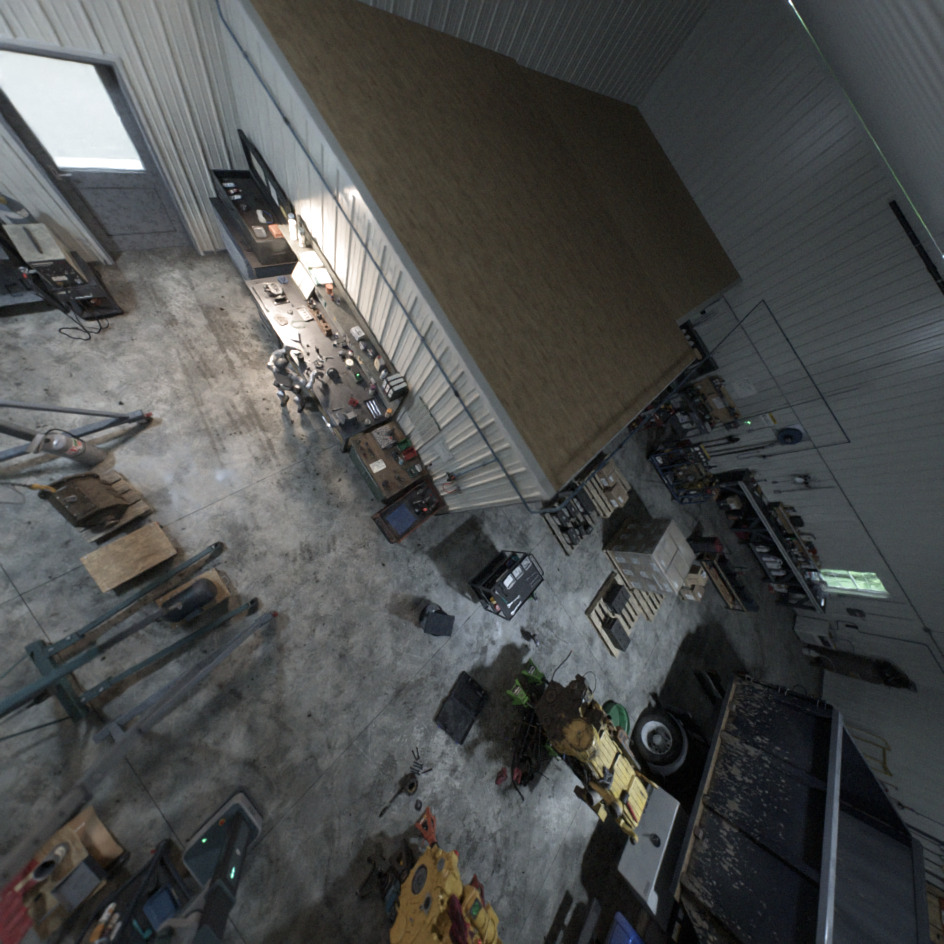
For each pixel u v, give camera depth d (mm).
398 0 3172
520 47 4258
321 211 2905
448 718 4119
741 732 4625
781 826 3678
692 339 7822
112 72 2671
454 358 2451
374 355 3351
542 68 4712
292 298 3874
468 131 3265
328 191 2544
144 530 3176
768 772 4118
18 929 1999
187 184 3542
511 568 4296
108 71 2672
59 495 2774
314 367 3760
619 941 3664
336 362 3907
